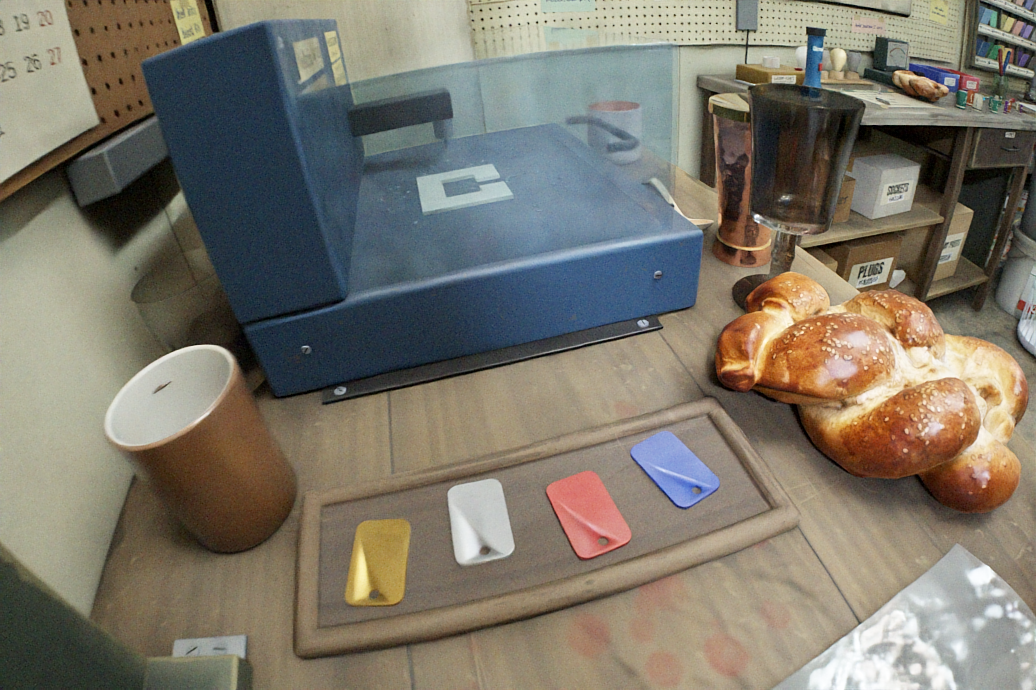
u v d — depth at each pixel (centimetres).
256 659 20.4
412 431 32.2
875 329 24.2
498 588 22.4
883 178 127.0
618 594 22.0
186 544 26.0
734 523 23.4
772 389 27.6
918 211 138.8
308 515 26.0
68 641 13.9
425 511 26.4
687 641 19.6
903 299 25.4
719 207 43.3
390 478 27.7
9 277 21.8
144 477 20.9
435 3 62.6
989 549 18.8
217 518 23.3
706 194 58.1
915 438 20.2
